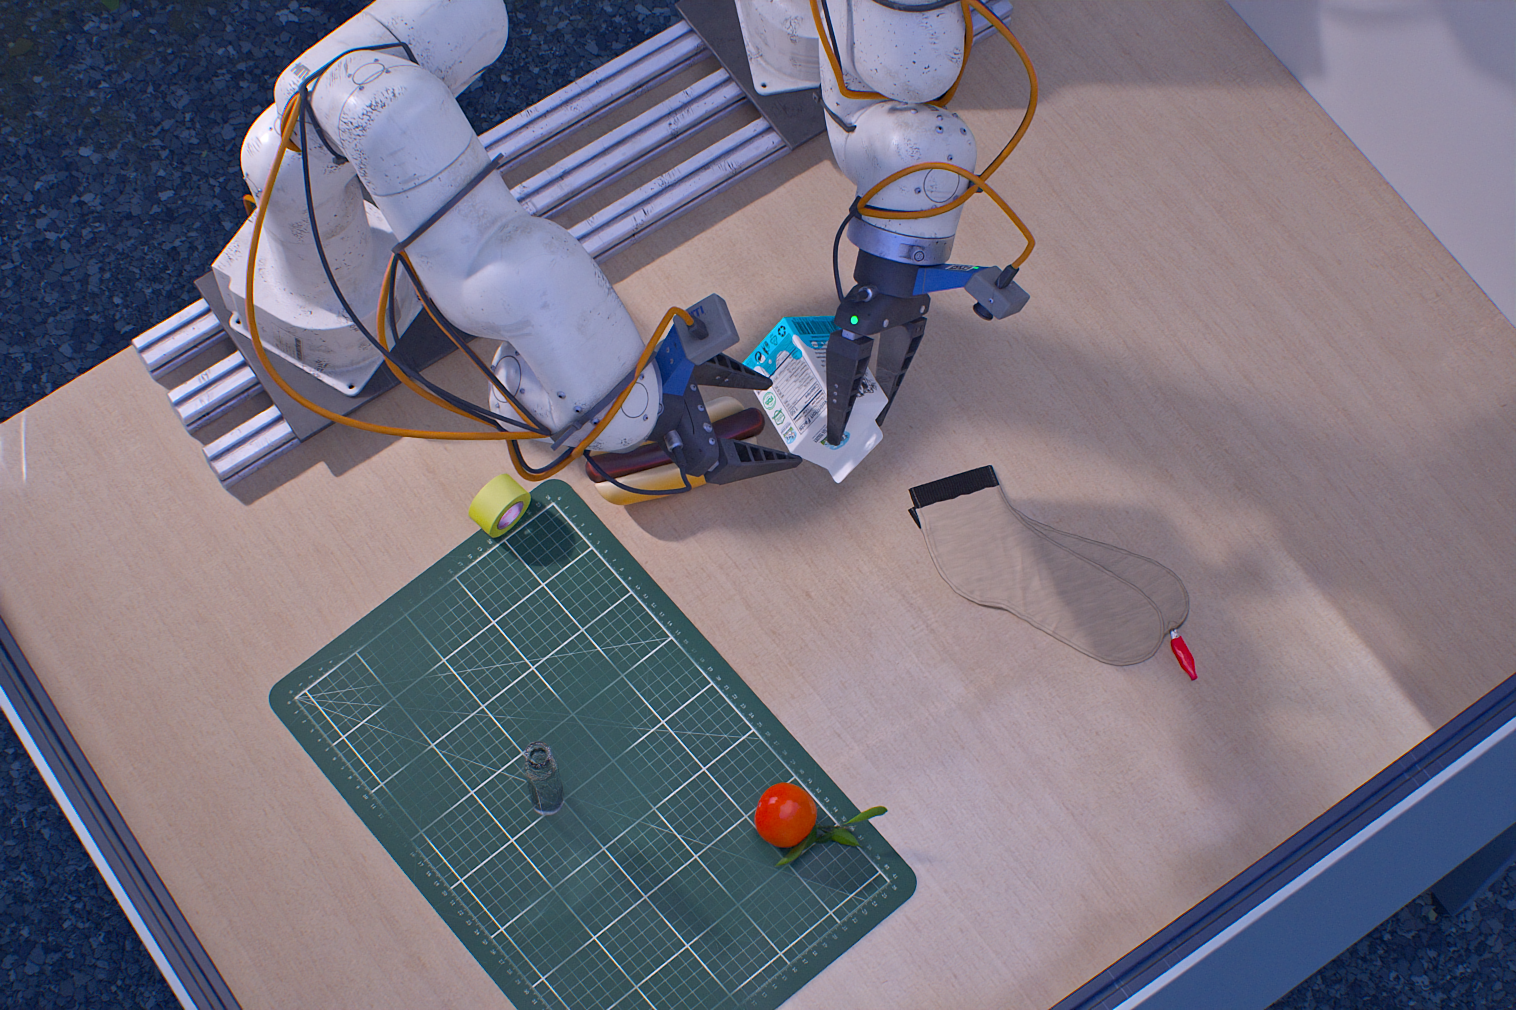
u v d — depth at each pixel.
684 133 2.283
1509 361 2.230
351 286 2.091
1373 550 2.159
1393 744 2.095
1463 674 2.119
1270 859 1.432
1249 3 2.330
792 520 2.159
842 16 1.867
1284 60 2.333
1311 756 2.090
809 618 2.127
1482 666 2.122
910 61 1.837
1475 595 2.146
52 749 1.442
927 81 1.848
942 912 2.036
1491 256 2.211
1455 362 2.228
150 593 2.123
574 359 1.725
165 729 2.079
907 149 1.881
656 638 2.115
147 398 2.190
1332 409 2.208
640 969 2.012
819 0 2.194
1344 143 2.309
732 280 2.243
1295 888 1.426
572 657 2.108
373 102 1.667
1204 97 2.324
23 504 2.151
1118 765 2.084
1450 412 2.209
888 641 2.121
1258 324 2.237
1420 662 2.122
